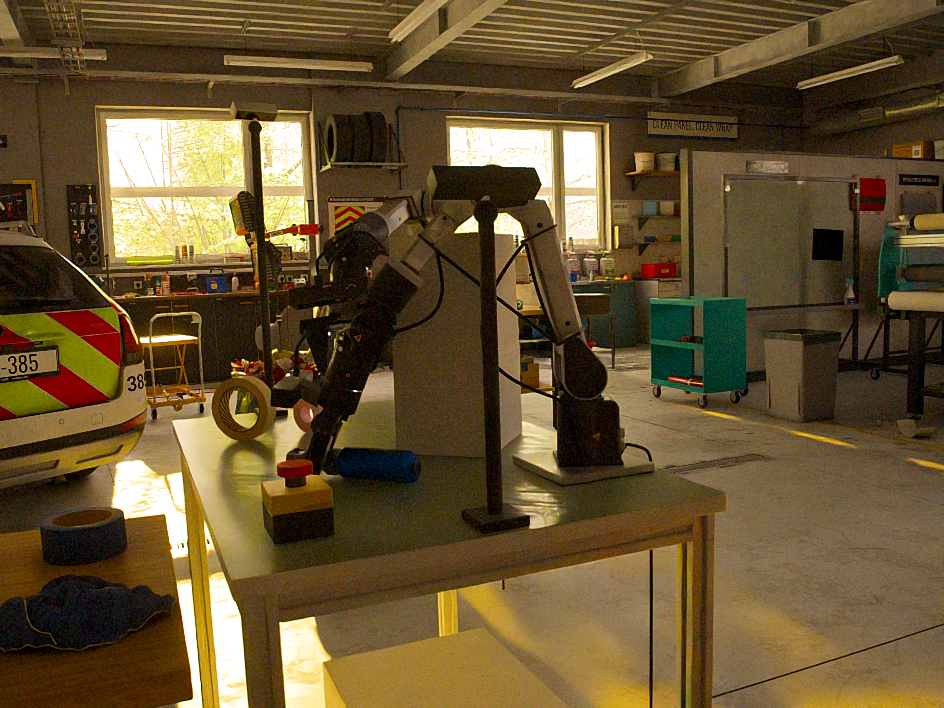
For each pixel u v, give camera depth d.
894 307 5.411
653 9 8.367
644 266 11.330
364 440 1.409
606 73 9.418
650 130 11.474
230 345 8.937
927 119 10.523
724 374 6.345
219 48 9.194
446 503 1.020
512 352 1.369
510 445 1.333
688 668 1.041
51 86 8.565
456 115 10.363
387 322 1.108
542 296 1.152
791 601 2.742
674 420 5.922
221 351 8.906
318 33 8.934
